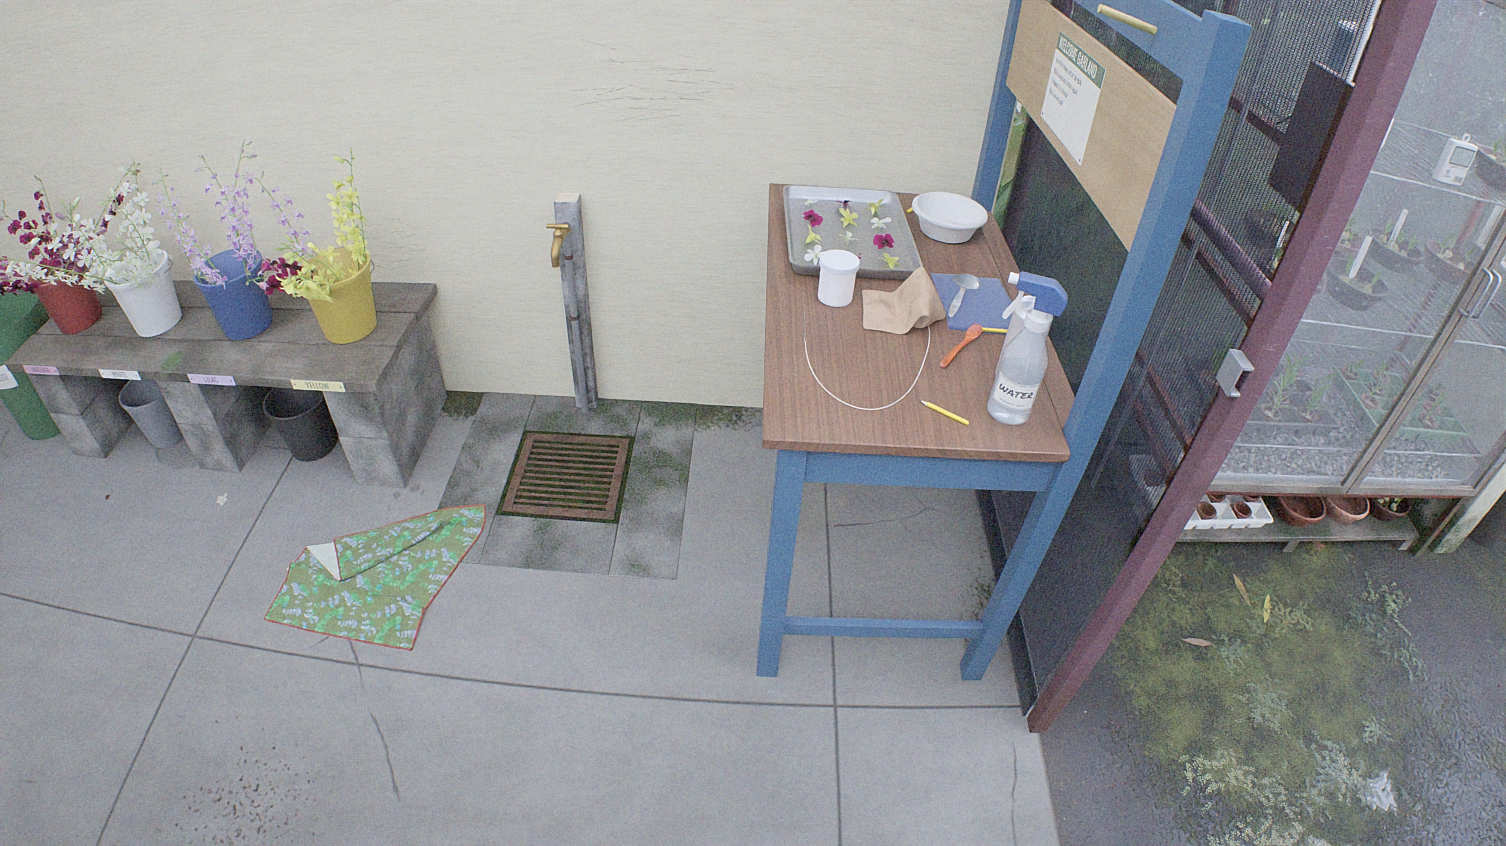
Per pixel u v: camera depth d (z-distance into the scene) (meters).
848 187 1.887
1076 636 1.781
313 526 1.901
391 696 1.564
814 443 1.187
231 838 1.266
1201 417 1.977
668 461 2.166
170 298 1.848
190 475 1.994
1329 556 1.983
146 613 1.631
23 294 1.970
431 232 1.982
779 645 1.593
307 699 1.530
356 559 1.823
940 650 1.747
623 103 1.754
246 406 2.042
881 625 1.567
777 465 1.248
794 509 1.312
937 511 2.077
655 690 1.638
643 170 1.868
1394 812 1.379
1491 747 1.474
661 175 1.877
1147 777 1.497
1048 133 1.361
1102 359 1.100
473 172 1.869
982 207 1.701
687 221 1.960
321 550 1.830
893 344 1.384
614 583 1.848
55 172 1.807
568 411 2.299
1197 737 1.565
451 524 1.928
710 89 1.730
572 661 1.677
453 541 1.899
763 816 1.434
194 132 1.761
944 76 1.690
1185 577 1.924
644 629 1.756
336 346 1.848
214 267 1.809
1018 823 1.428
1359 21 0.714
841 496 2.104
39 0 1.470
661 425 2.275
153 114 1.717
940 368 1.339
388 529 1.900
